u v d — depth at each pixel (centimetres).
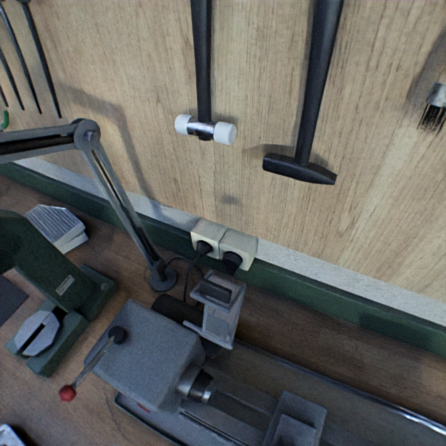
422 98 22.9
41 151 28.0
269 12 23.7
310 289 55.8
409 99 23.5
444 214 29.9
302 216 41.6
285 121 31.7
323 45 20.8
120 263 71.0
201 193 48.8
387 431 43.5
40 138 28.5
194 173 45.8
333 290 53.6
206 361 53.8
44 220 74.7
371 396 46.4
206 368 43.5
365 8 20.2
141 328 37.1
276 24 24.2
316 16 19.7
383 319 51.7
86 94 43.4
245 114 33.4
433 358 51.8
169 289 65.6
